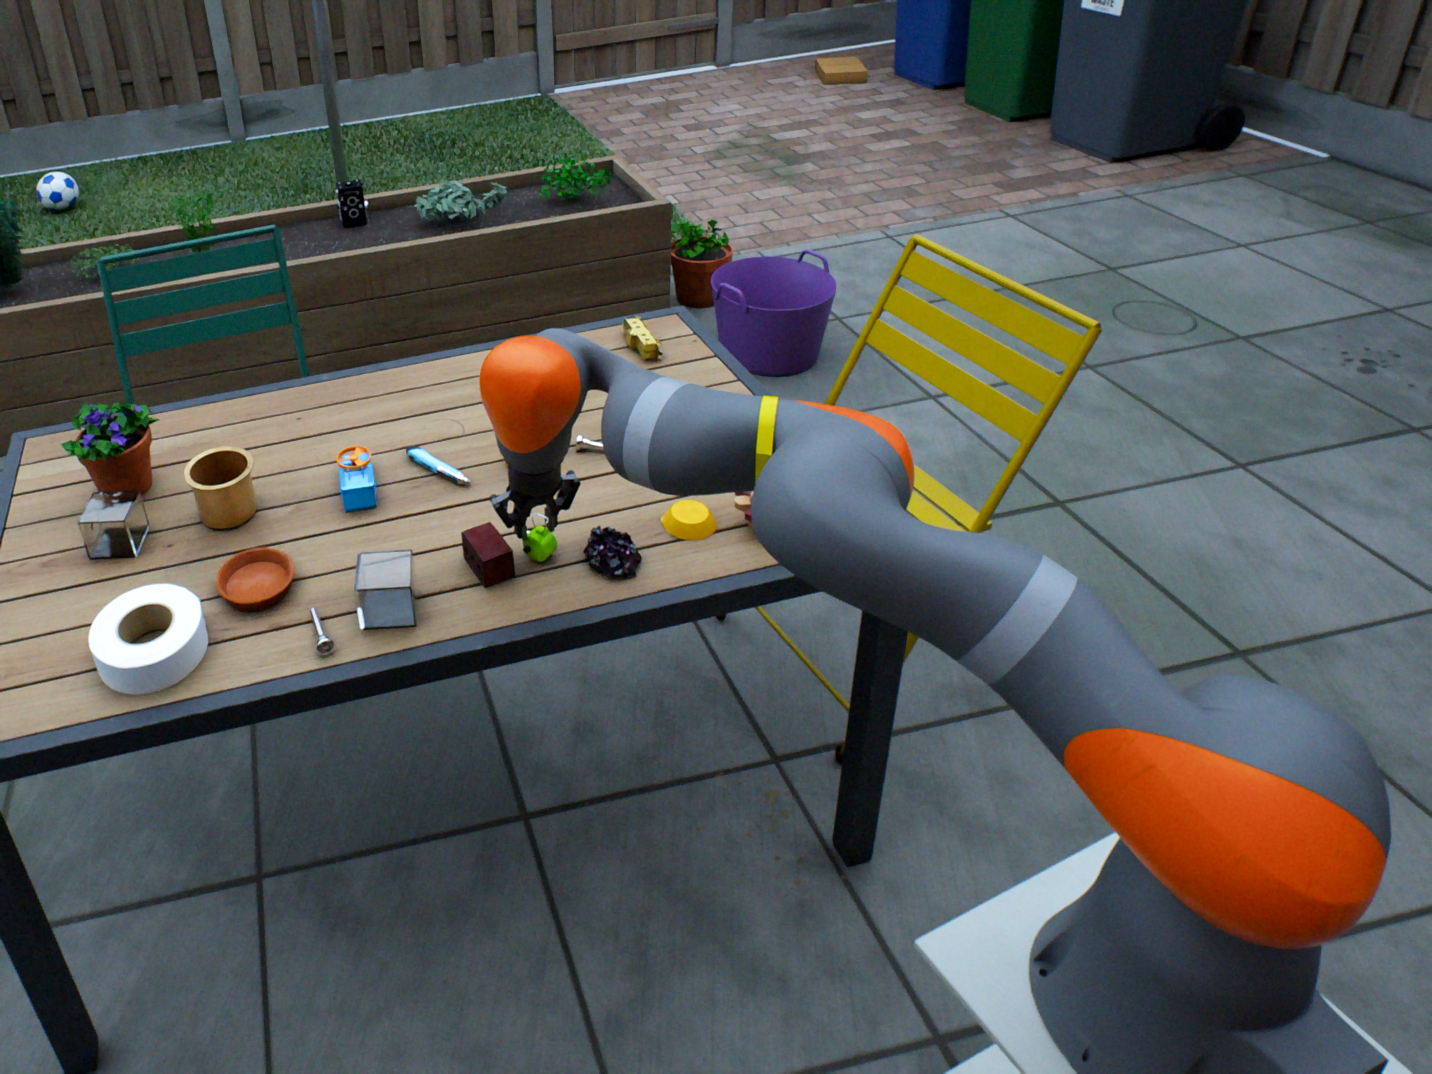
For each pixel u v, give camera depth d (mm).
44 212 5189
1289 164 4184
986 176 4391
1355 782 838
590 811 1961
